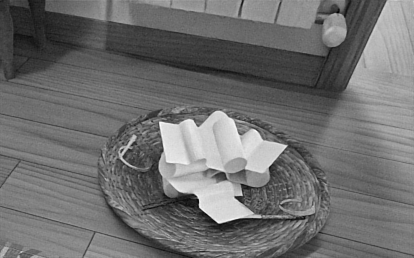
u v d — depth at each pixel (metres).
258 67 1.191
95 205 0.863
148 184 0.894
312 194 0.846
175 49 1.232
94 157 0.962
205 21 1.165
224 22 1.152
